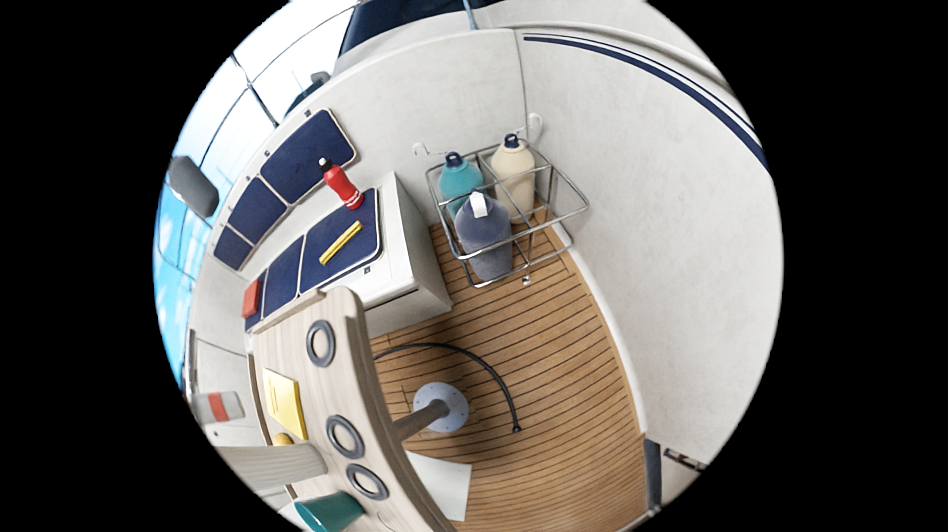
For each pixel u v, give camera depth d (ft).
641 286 1.607
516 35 1.180
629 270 1.772
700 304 0.740
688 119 0.362
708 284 0.641
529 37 1.069
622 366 2.069
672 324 1.133
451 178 2.259
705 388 0.464
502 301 2.960
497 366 2.545
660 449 0.895
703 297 0.703
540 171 2.997
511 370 2.480
